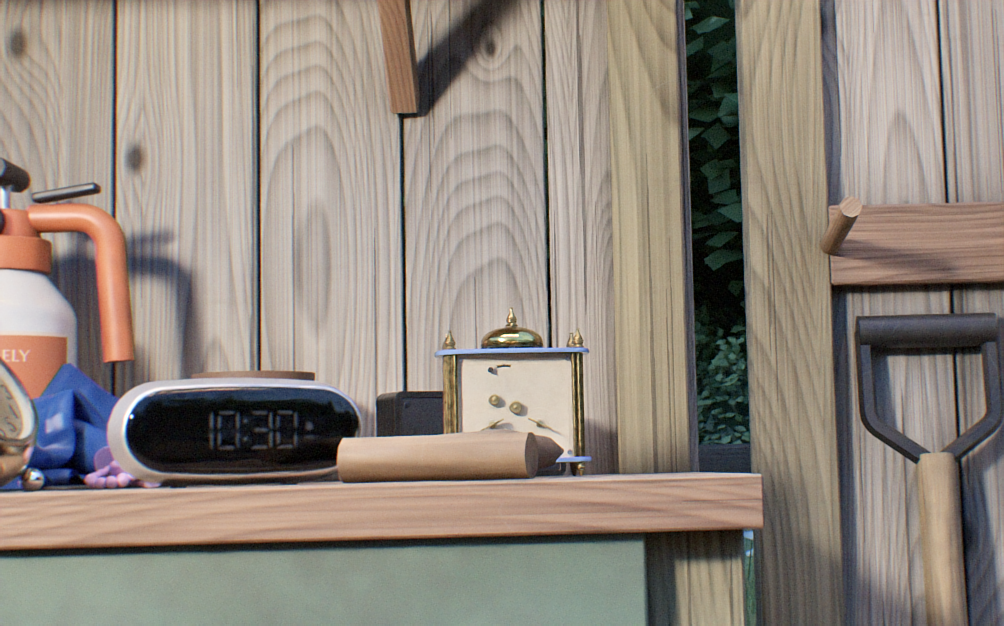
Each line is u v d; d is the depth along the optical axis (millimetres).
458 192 1579
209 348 1559
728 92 27121
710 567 1010
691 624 1007
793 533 1537
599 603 987
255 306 1564
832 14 1616
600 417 1557
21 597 982
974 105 1608
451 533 981
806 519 1538
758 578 1564
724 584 1009
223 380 1084
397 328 1564
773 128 1578
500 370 1283
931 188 1599
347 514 981
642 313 1529
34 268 1444
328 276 1568
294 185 1577
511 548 990
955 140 1604
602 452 1554
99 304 1562
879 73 1610
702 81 27585
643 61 1555
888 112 1606
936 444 1572
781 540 1536
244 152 1580
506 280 1570
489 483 984
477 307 1567
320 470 1093
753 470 1586
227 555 987
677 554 1011
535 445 1003
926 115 1606
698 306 30782
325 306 1565
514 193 1580
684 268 1574
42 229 1462
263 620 983
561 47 1596
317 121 1584
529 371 1285
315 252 1570
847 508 1564
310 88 1588
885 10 1617
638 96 1551
